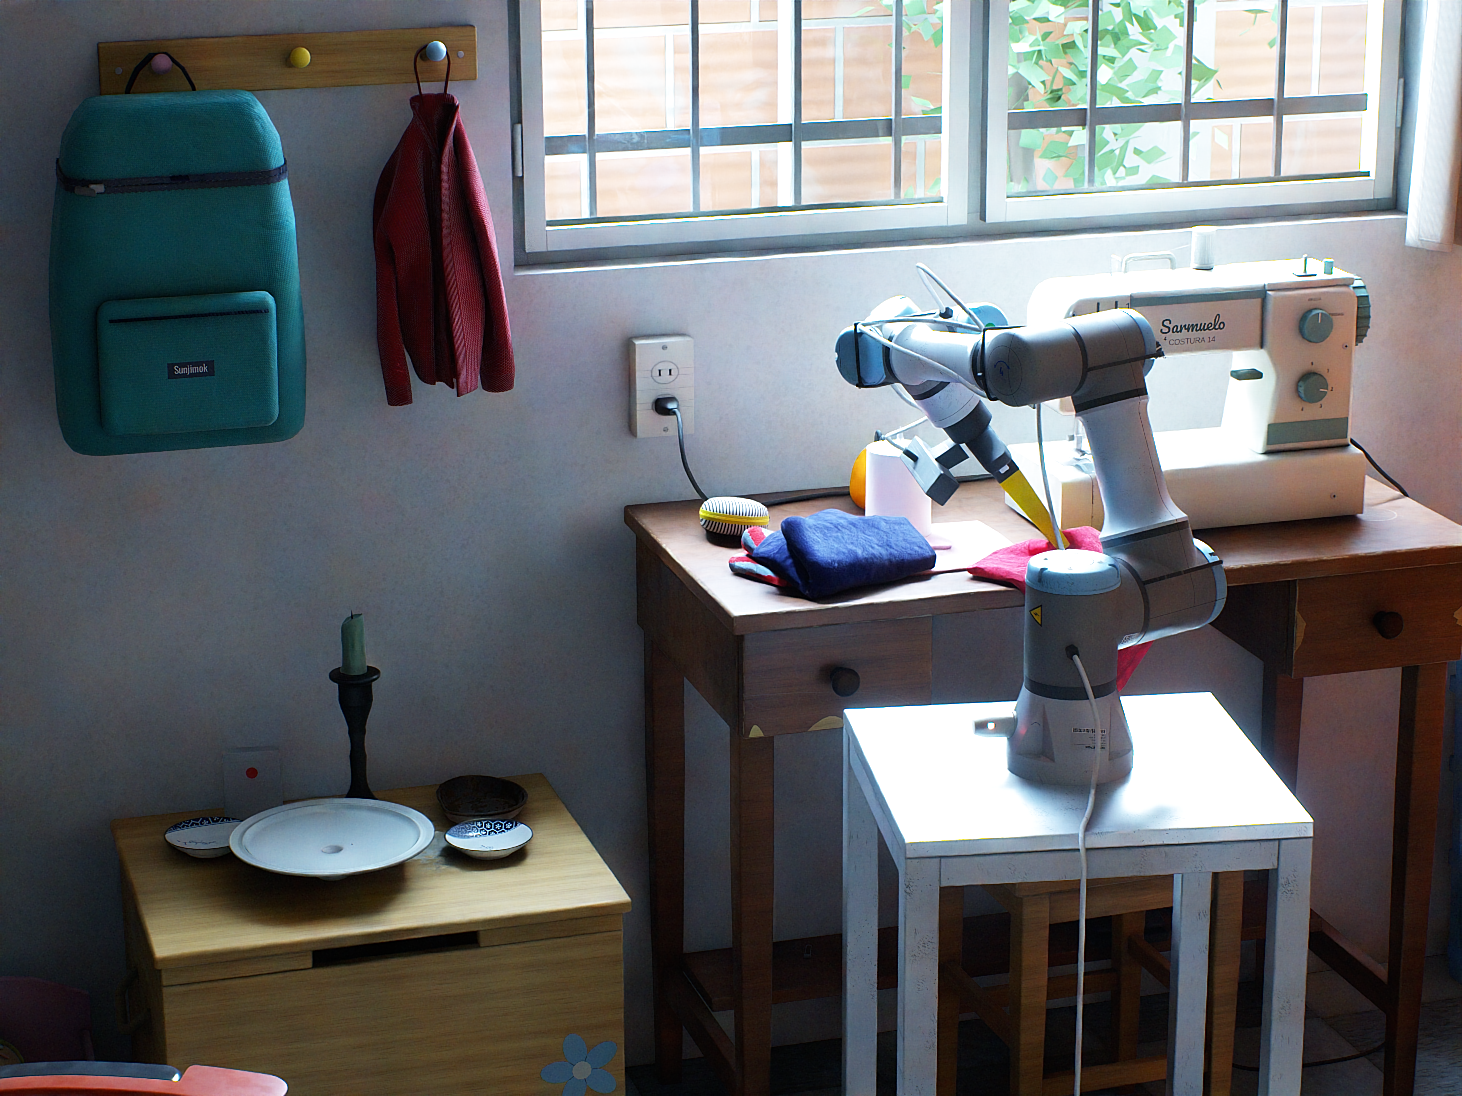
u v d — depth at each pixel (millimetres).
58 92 3488
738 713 3454
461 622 3794
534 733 3860
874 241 3868
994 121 3845
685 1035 4033
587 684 3863
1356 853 4252
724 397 3813
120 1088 2835
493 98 3632
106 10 3479
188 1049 3374
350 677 3623
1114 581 3049
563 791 3892
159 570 3669
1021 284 3885
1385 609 3634
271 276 3435
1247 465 3661
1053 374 3075
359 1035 3427
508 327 3636
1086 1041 4085
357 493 3713
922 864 2939
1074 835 2949
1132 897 3581
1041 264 3885
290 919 3415
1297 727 4090
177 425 3436
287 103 3565
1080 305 3570
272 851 3502
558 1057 3504
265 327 3421
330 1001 3406
